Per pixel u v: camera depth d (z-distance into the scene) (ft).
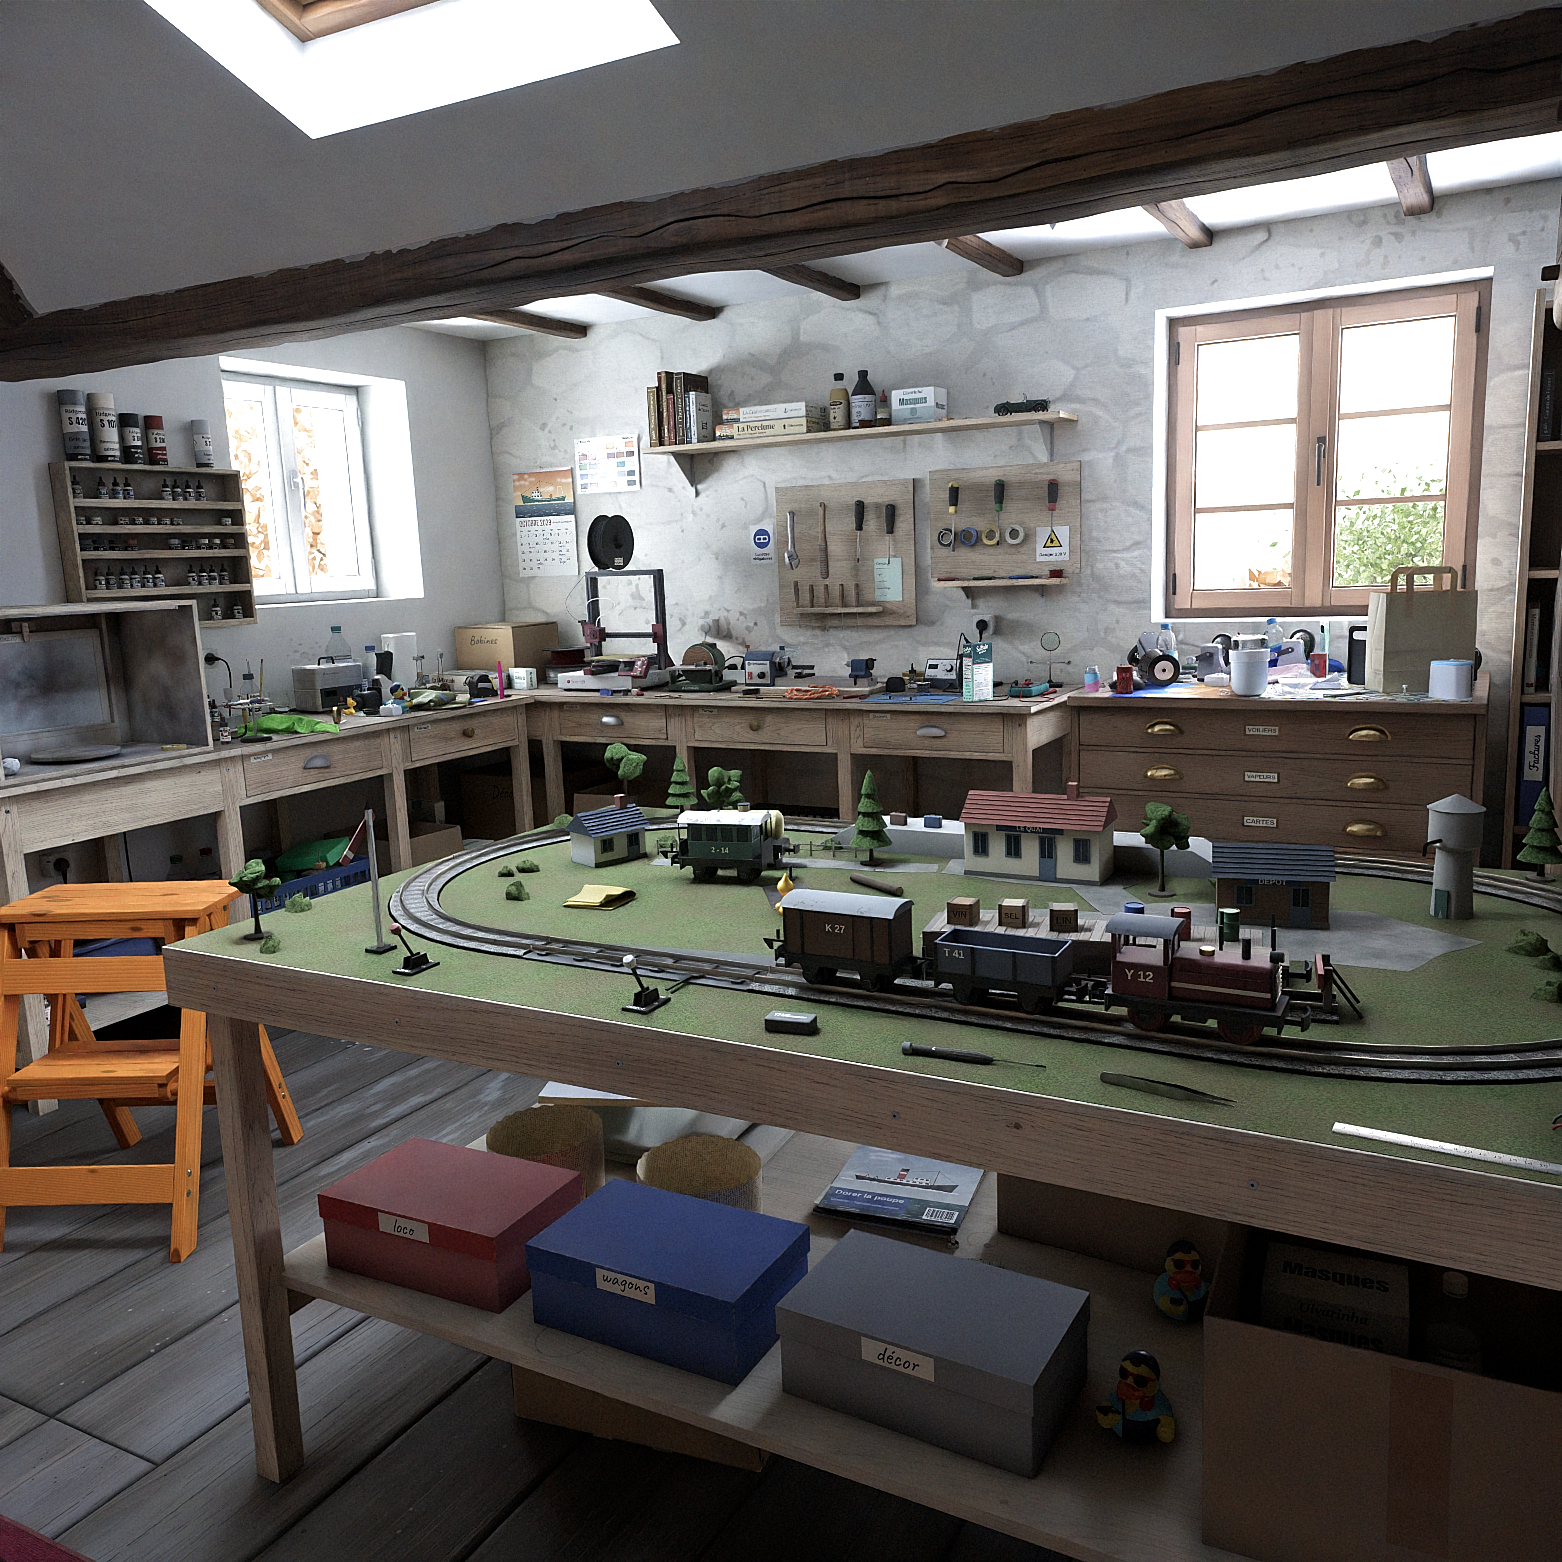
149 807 10.876
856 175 7.005
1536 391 10.673
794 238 7.376
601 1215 5.592
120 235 9.009
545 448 16.833
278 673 14.400
